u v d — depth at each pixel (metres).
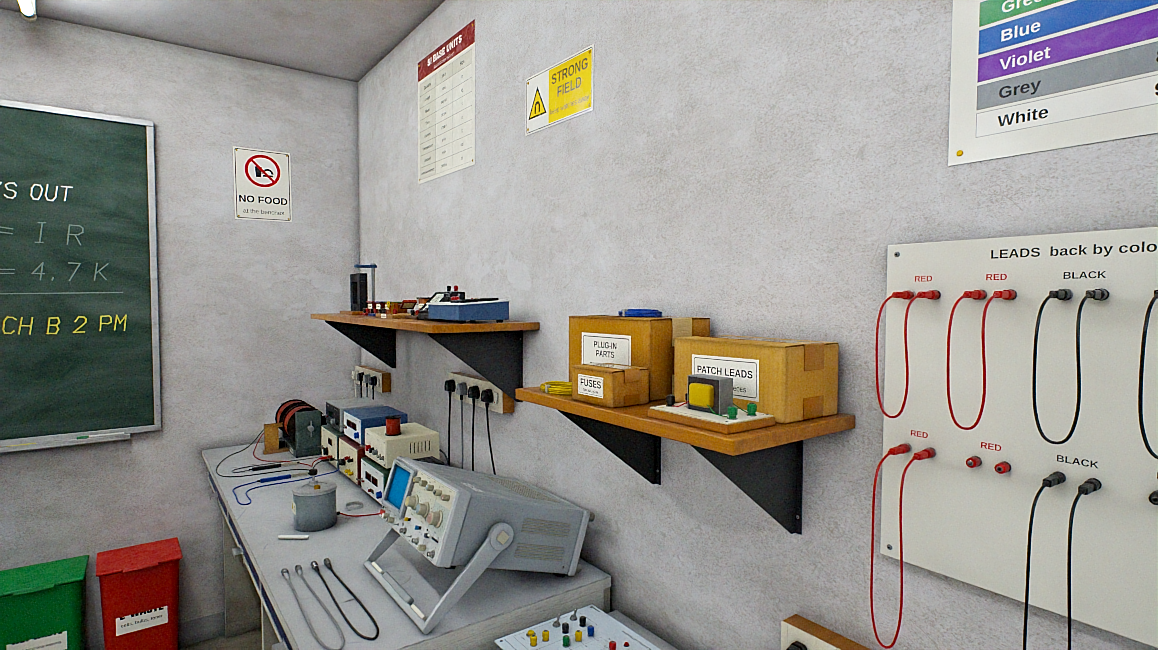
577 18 1.459
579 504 1.498
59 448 2.249
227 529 2.549
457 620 1.187
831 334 0.951
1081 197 0.698
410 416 2.390
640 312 1.117
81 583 2.101
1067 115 0.706
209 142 2.493
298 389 2.727
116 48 2.305
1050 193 0.722
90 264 2.270
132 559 2.220
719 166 1.122
